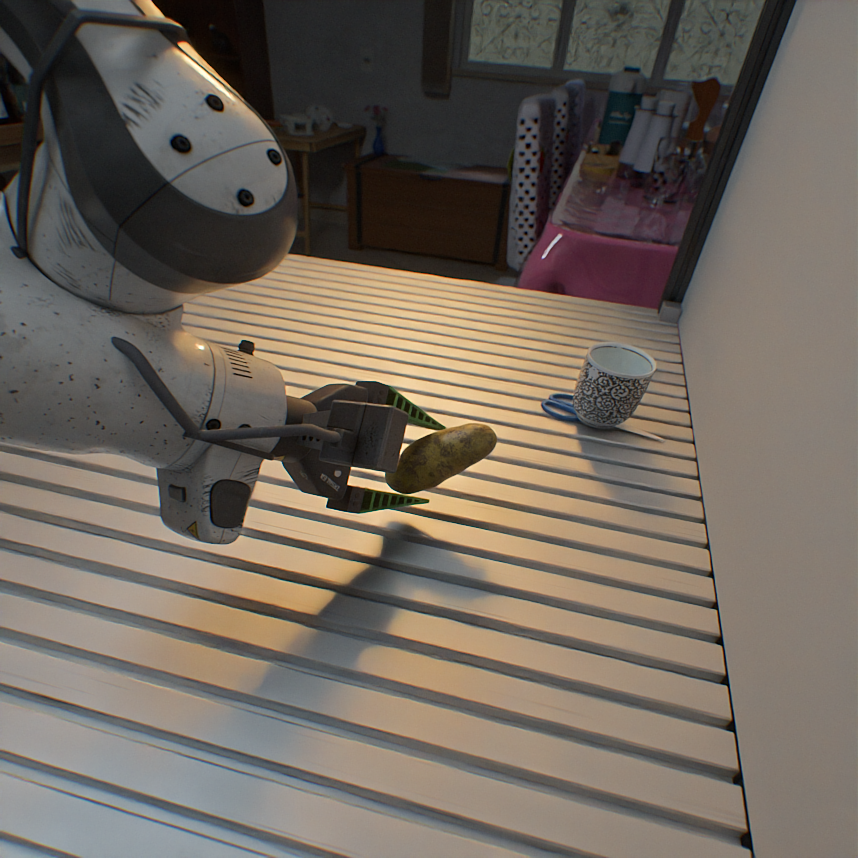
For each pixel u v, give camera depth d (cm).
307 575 44.7
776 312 48.4
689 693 38.7
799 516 35.5
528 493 54.7
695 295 83.6
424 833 30.8
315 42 318.7
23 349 25.6
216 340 76.0
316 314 85.8
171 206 23.0
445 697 37.5
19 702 36.1
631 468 59.2
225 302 86.1
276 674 37.7
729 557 45.2
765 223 57.9
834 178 43.2
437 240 319.6
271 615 42.8
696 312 80.0
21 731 33.6
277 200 25.9
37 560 44.0
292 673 37.8
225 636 39.7
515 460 59.0
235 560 45.6
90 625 39.7
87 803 30.8
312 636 40.2
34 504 48.8
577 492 55.4
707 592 46.2
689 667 40.5
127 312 31.3
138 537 46.8
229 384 32.5
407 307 89.5
